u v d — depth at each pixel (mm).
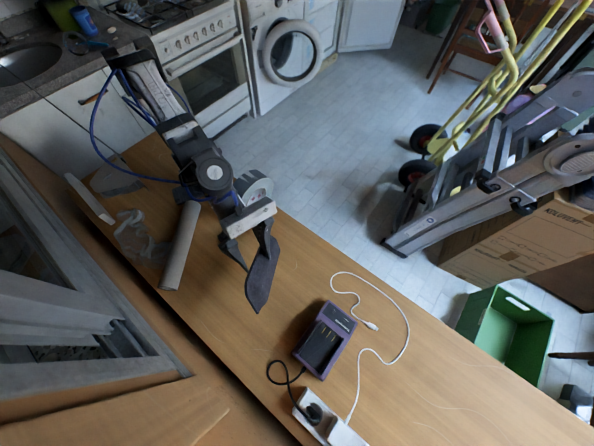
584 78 780
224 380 570
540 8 1501
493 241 1064
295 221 750
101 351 418
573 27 1593
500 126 987
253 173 665
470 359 563
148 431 226
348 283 655
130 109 1271
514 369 1119
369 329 598
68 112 1069
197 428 293
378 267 1455
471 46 1896
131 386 287
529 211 836
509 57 969
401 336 589
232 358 569
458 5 2749
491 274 1242
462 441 490
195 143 426
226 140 1998
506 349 1223
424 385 539
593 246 836
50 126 1046
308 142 1978
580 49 1831
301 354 528
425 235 1253
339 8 2146
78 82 1038
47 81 944
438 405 521
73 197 803
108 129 1241
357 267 676
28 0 1136
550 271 1255
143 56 424
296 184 1767
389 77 2426
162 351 428
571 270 1175
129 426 214
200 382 417
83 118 1127
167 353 432
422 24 2999
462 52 1937
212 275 668
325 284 654
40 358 422
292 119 2119
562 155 683
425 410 517
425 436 495
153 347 414
